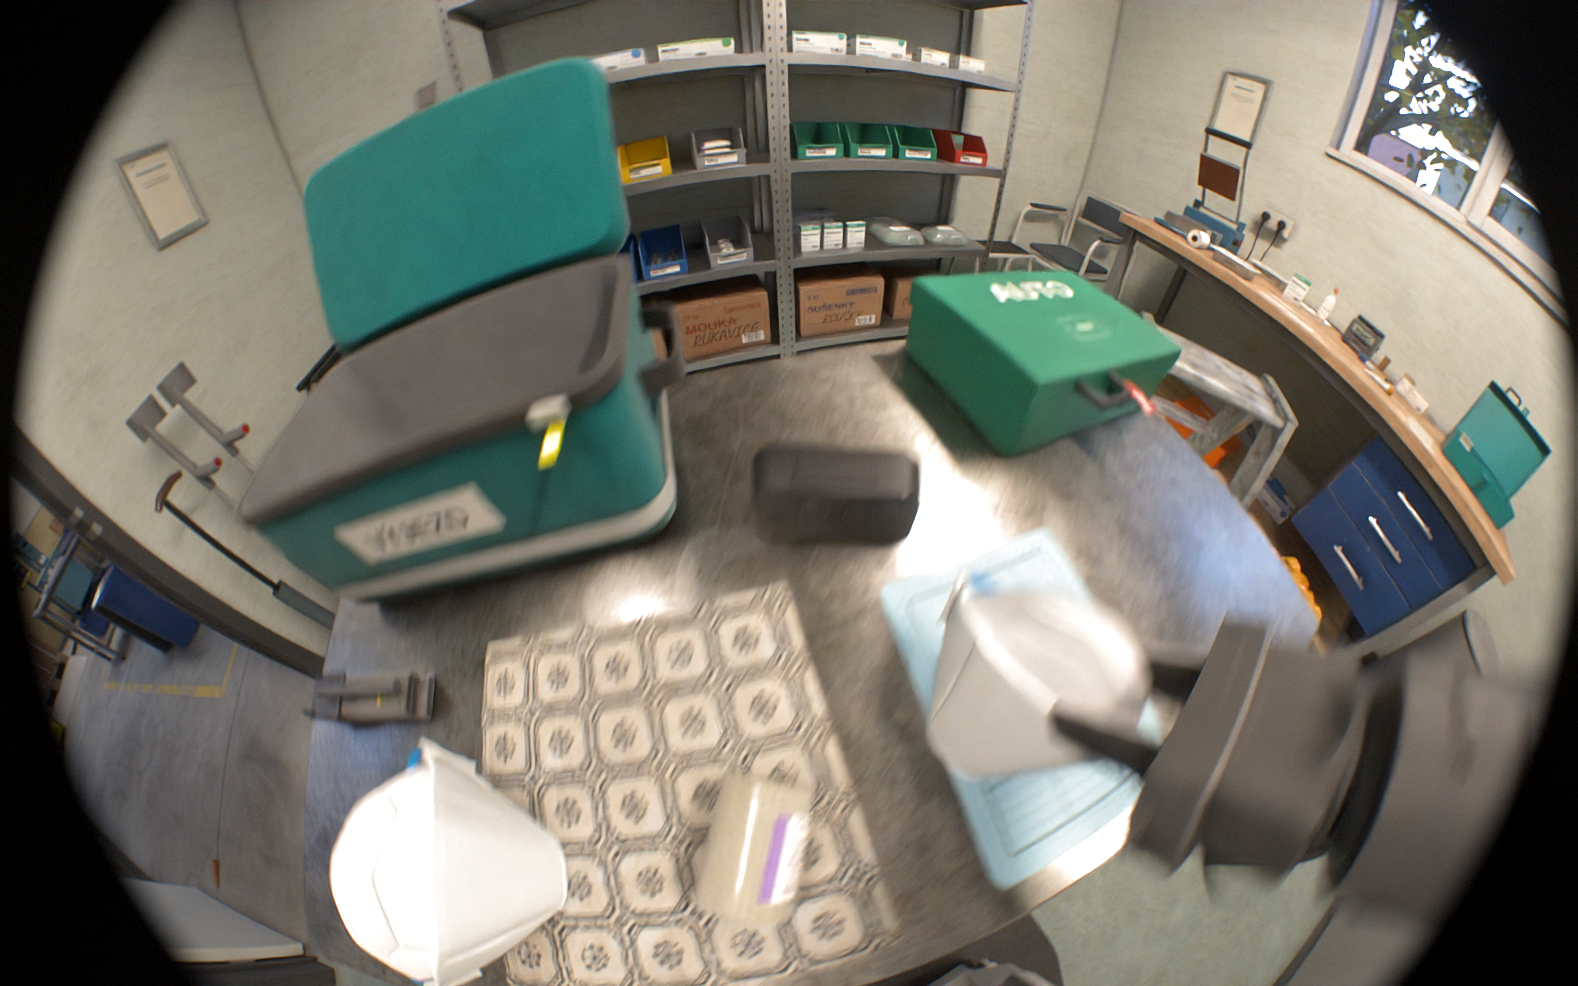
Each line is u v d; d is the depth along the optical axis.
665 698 0.256
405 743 0.209
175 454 0.315
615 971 0.131
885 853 0.189
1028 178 1.725
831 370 0.494
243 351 0.604
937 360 0.453
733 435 0.424
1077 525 0.340
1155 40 0.877
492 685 0.251
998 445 0.392
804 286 1.612
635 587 0.314
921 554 0.329
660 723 0.245
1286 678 0.077
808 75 1.203
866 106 1.347
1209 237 0.960
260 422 0.696
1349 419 0.756
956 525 0.346
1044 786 0.202
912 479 0.288
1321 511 0.669
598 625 0.290
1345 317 0.678
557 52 0.875
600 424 0.227
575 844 0.185
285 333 0.793
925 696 0.252
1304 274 0.799
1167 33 0.799
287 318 0.795
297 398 0.873
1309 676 0.070
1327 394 0.839
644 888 0.171
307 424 0.239
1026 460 0.394
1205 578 0.288
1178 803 0.074
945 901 0.165
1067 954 0.458
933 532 0.342
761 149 1.405
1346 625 0.676
